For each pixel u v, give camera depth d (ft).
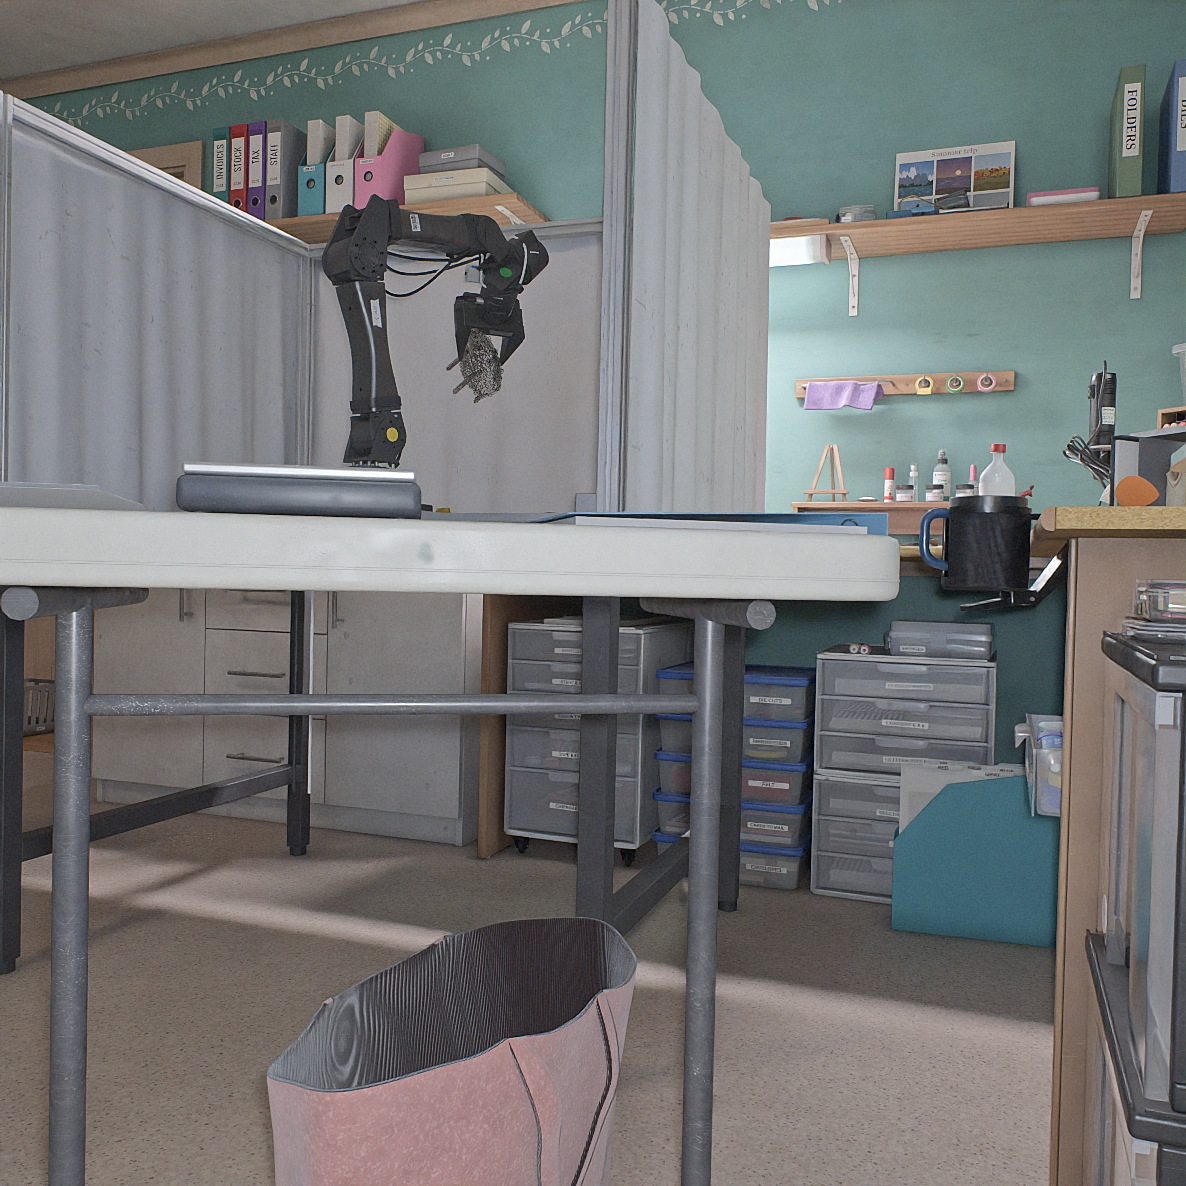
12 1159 4.053
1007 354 8.913
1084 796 3.718
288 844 8.416
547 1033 2.754
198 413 7.435
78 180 6.438
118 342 6.737
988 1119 4.524
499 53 10.505
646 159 4.674
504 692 8.638
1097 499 8.687
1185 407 7.779
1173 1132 2.374
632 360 4.583
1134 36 8.559
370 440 5.304
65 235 6.345
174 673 9.721
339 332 8.436
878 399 9.281
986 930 6.789
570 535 2.153
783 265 9.029
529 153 10.404
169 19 11.065
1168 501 3.999
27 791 10.508
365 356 5.307
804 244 8.735
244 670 9.440
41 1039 5.074
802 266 9.497
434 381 8.168
